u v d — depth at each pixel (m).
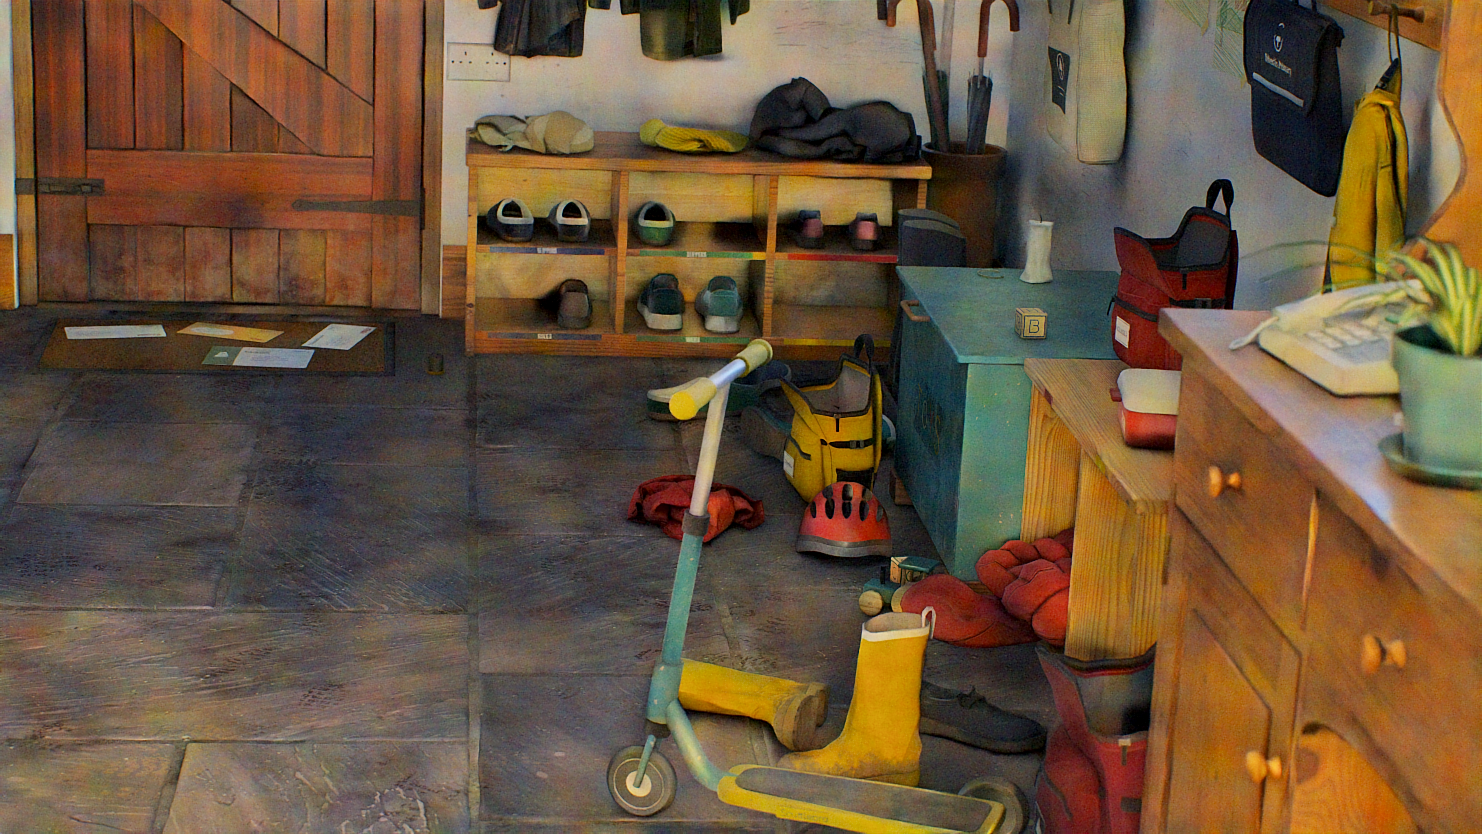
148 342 6.205
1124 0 5.446
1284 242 4.364
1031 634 4.298
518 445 5.567
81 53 6.369
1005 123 6.591
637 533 5.044
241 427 5.600
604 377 6.123
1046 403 4.509
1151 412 3.988
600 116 6.493
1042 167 6.179
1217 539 3.004
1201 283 4.208
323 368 6.062
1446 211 3.108
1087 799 3.389
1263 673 2.819
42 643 4.358
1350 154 3.735
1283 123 4.132
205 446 5.461
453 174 6.498
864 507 4.945
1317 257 4.196
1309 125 3.996
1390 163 3.687
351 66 6.458
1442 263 2.576
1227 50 4.698
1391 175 3.686
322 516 5.055
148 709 4.107
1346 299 2.925
